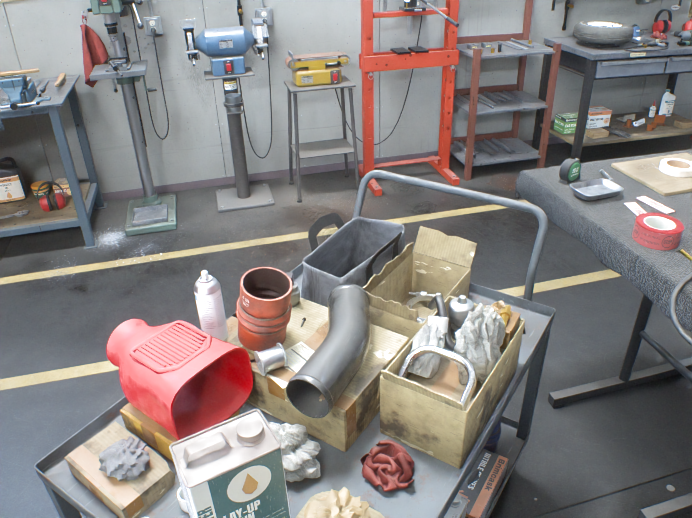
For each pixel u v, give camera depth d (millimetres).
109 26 3075
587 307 2818
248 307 1283
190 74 3780
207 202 3972
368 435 1298
